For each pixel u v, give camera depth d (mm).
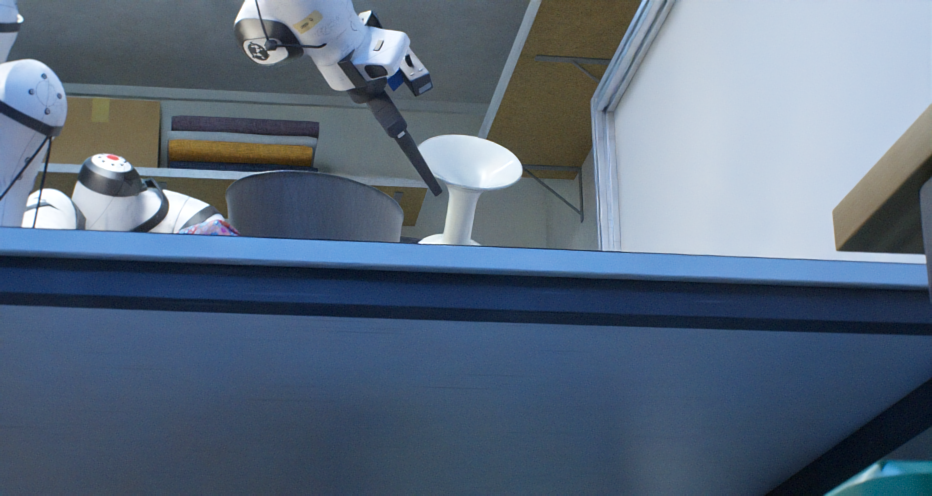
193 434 2031
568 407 1956
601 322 1564
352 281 1512
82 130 4817
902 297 1600
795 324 1584
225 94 5210
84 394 1866
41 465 2159
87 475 2213
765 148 2590
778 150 2532
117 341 1695
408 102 5302
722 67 2816
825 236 2331
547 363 1795
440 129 5310
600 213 3451
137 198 2946
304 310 1513
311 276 1507
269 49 2327
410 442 2086
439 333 1693
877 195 1275
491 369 1810
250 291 1493
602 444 2118
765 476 2304
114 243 1476
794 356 1795
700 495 2402
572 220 4892
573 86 4329
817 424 2057
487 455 2156
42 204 2782
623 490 2359
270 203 2133
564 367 1810
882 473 801
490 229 5227
